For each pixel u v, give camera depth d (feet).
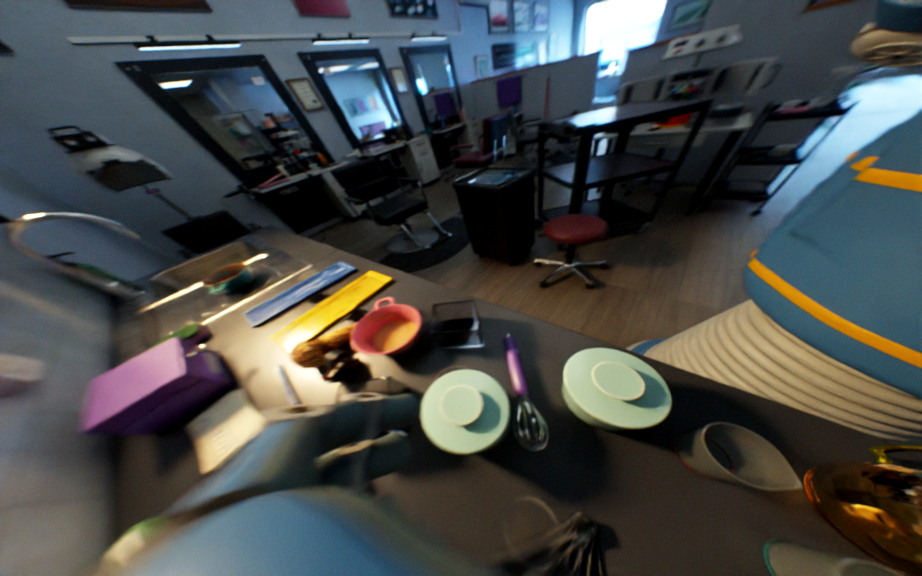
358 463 0.431
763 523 0.729
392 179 12.563
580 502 0.833
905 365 1.043
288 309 2.039
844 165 1.213
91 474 1.145
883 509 0.588
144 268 4.843
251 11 7.040
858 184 1.090
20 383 1.226
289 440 0.244
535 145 14.973
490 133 7.846
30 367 1.306
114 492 1.129
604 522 0.787
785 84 5.716
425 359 1.406
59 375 1.511
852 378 1.298
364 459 0.442
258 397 1.403
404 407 0.482
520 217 5.244
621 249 5.975
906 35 0.948
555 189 9.786
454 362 1.356
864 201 1.088
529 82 12.597
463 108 14.002
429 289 1.920
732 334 1.820
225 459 1.154
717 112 5.567
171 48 6.096
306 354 1.369
